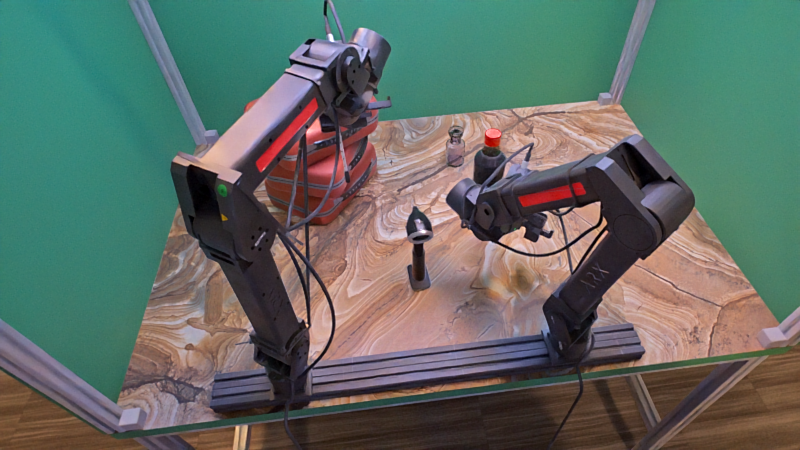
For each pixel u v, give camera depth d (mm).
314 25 1131
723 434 1499
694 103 1058
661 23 1145
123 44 979
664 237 517
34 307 661
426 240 863
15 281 633
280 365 764
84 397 700
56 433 1565
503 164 770
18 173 659
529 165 1213
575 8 1177
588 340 780
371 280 985
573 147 1256
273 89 559
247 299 617
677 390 1598
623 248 575
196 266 1024
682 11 1065
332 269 1008
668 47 1128
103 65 897
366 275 994
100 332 801
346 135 975
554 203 627
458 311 929
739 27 907
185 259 1039
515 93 1343
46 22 751
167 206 1097
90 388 715
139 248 954
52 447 1535
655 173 562
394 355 837
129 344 882
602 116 1344
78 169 790
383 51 679
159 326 927
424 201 1137
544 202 643
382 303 947
